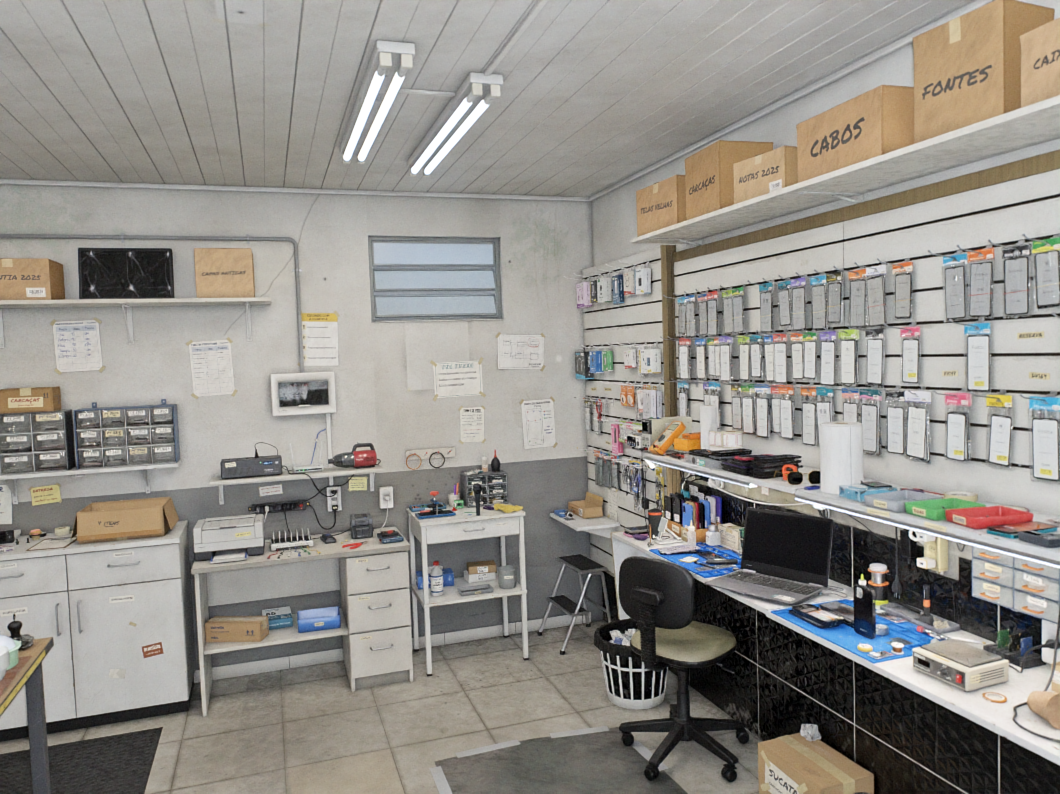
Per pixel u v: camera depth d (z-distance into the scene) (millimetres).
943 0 2224
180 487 4238
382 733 3639
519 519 4401
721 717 3679
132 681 3796
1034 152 2111
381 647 4127
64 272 4025
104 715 3826
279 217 4345
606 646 3784
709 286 3641
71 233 4028
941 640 2317
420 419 4639
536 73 2692
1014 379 2181
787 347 3120
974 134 1972
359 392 4520
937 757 2520
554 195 4805
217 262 4040
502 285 4772
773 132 3165
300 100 2887
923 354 2500
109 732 3745
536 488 4887
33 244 3976
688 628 3408
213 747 3563
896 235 2558
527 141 3556
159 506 3860
